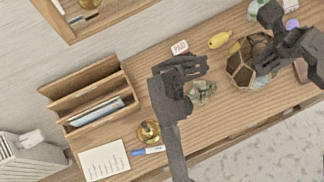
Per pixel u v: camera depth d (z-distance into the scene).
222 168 1.392
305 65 1.297
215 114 1.322
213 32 1.325
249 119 1.314
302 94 1.303
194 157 1.975
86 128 1.282
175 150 0.981
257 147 1.384
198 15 1.279
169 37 1.342
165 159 1.333
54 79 1.266
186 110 1.063
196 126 1.326
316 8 1.302
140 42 1.276
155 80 0.959
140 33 1.214
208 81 1.299
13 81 1.164
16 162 1.486
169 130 0.971
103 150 1.339
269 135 1.382
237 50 1.139
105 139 1.348
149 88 0.969
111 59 1.210
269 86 1.310
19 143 1.457
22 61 1.074
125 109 1.268
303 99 1.302
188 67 1.064
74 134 1.291
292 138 1.376
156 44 1.349
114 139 1.345
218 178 1.393
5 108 1.330
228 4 1.306
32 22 0.923
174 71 0.985
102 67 1.239
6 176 1.635
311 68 0.923
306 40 0.882
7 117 1.414
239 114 1.316
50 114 1.569
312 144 1.372
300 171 1.374
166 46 1.335
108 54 1.257
